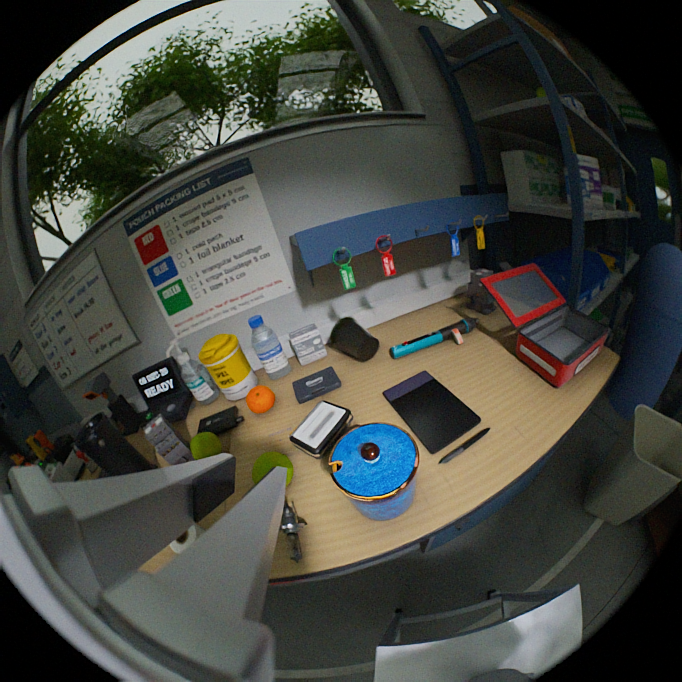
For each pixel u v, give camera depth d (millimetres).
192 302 594
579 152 459
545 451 234
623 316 1111
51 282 406
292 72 2493
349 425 425
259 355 583
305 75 2419
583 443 696
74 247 427
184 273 553
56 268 423
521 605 274
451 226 451
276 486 71
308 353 635
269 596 640
